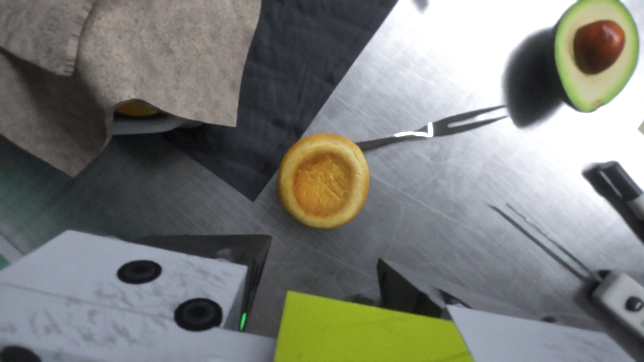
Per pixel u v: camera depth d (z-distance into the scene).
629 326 0.269
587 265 0.283
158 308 0.057
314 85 0.279
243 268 0.073
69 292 0.056
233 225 0.283
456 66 0.280
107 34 0.155
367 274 0.283
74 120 0.198
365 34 0.279
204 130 0.280
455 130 0.277
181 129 0.272
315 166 0.244
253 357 0.050
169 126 0.217
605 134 0.281
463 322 0.071
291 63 0.279
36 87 0.189
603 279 0.280
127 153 0.282
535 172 0.282
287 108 0.280
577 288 0.283
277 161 0.281
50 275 0.059
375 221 0.282
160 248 0.079
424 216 0.282
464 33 0.279
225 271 0.071
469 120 0.281
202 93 0.212
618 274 0.270
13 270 0.058
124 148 0.282
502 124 0.281
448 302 0.085
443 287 0.103
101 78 0.154
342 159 0.240
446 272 0.283
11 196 0.283
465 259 0.283
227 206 0.282
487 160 0.281
